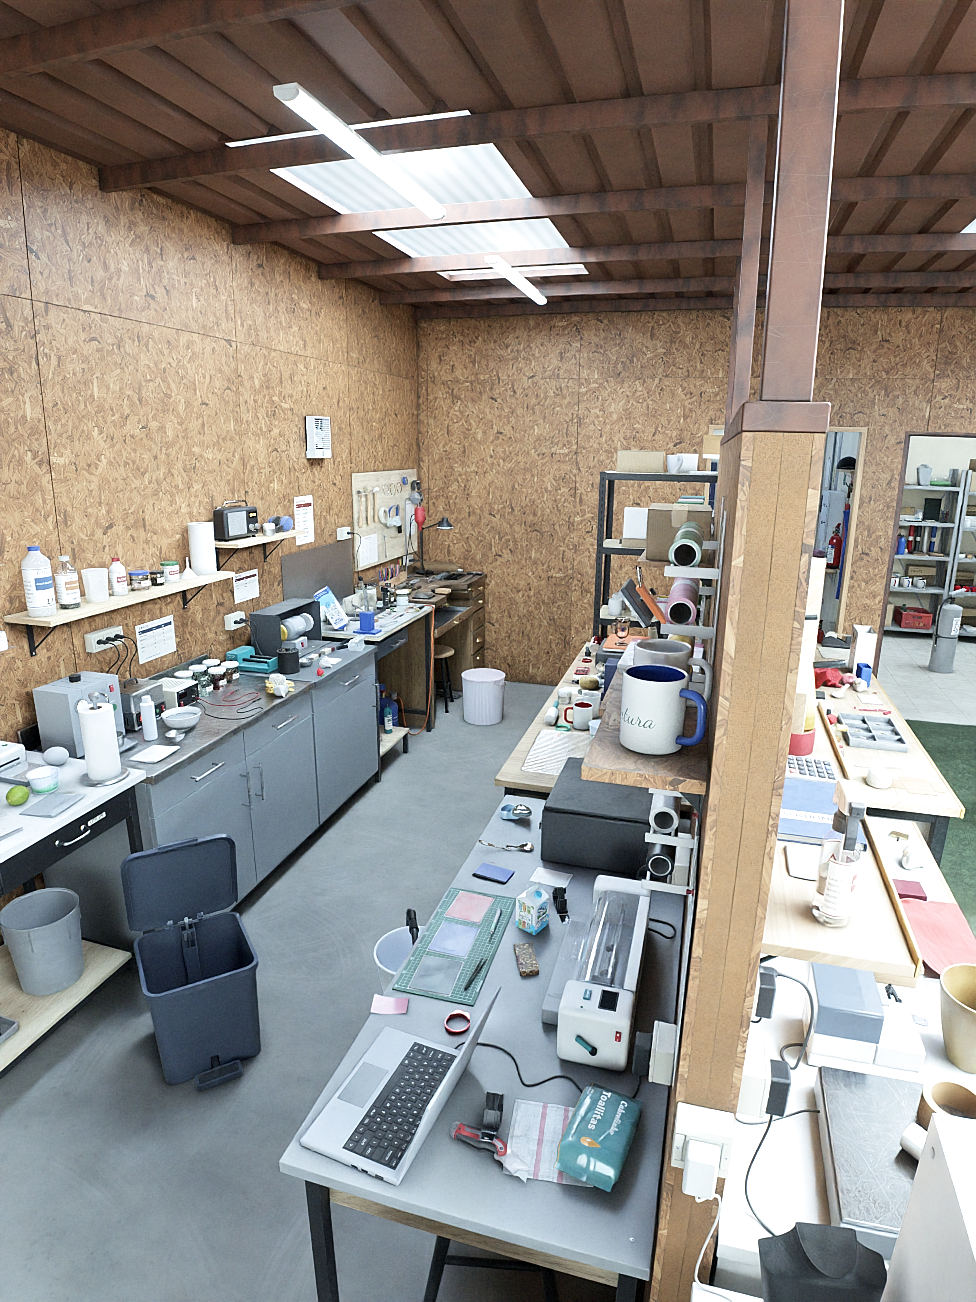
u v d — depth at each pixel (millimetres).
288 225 3432
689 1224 1008
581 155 2645
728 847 853
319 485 4564
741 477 751
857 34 1818
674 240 3729
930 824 2304
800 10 643
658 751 923
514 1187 1186
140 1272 1704
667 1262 1038
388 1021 1549
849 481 6501
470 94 2171
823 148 667
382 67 2006
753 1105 974
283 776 3332
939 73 1932
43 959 2310
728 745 824
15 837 1977
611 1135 1227
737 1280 1023
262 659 3755
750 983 888
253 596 3985
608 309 5313
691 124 2169
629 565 5791
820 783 1323
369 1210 1273
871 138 2392
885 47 1820
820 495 8149
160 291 3109
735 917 873
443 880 3412
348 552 5000
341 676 3803
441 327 5745
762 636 784
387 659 5210
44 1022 2235
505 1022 1550
